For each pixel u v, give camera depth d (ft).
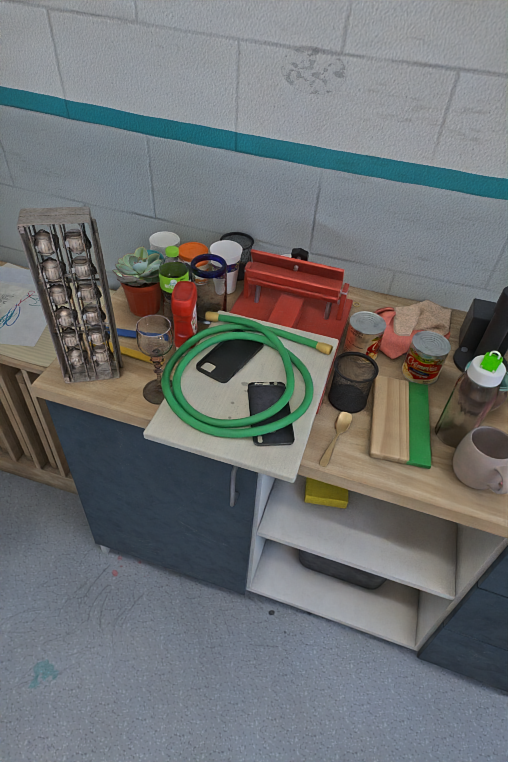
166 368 3.305
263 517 4.296
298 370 3.394
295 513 4.338
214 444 2.930
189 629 5.086
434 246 4.101
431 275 4.275
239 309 4.138
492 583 3.519
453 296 4.343
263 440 2.961
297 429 3.040
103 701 4.641
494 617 3.807
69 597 5.245
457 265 4.149
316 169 3.979
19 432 5.589
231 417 3.078
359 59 3.416
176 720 4.568
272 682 4.806
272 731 4.549
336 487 4.405
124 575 5.424
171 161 4.315
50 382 3.558
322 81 3.567
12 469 6.125
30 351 4.688
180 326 3.552
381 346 3.944
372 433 3.318
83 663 4.840
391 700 4.763
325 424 3.421
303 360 3.465
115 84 4.034
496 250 3.974
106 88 4.078
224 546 4.432
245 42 3.558
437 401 3.624
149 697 4.676
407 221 4.032
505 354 4.016
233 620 5.165
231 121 3.939
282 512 4.338
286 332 3.579
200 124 4.029
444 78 3.344
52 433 5.320
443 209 3.888
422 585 3.968
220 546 4.456
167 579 5.416
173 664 4.867
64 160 4.640
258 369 3.381
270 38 3.495
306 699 4.728
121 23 3.730
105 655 4.894
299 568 5.172
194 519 4.269
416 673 4.930
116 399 3.480
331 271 3.788
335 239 4.323
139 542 4.938
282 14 3.386
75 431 3.900
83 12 3.765
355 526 4.284
